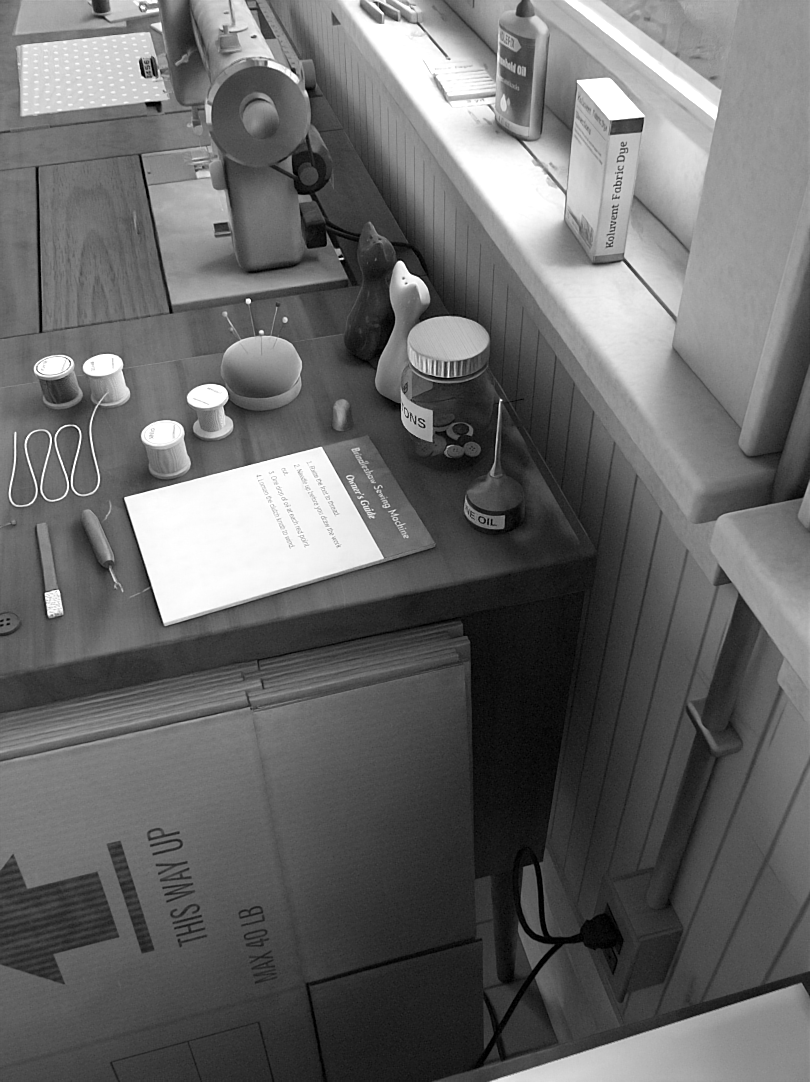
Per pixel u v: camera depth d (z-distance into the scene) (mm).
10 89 1467
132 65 1527
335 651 739
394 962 887
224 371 862
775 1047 493
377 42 1052
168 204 1185
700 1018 503
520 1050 1216
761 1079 483
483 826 982
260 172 992
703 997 841
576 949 1132
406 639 748
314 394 884
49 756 681
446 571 727
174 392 890
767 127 497
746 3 494
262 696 711
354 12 1124
